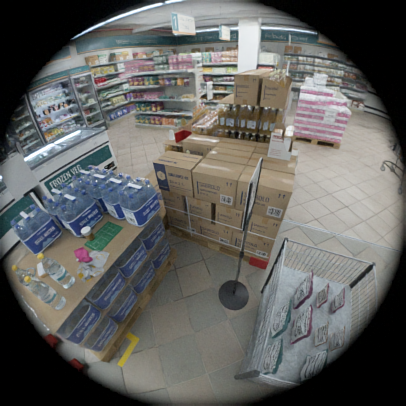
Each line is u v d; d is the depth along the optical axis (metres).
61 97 4.360
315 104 3.681
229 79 5.888
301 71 6.837
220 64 5.958
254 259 1.869
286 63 7.171
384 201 2.570
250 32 4.667
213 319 1.569
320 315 1.044
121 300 1.606
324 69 6.401
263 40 6.989
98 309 1.237
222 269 1.941
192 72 4.368
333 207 2.550
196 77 4.454
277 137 1.501
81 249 1.257
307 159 3.653
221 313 1.605
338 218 2.381
